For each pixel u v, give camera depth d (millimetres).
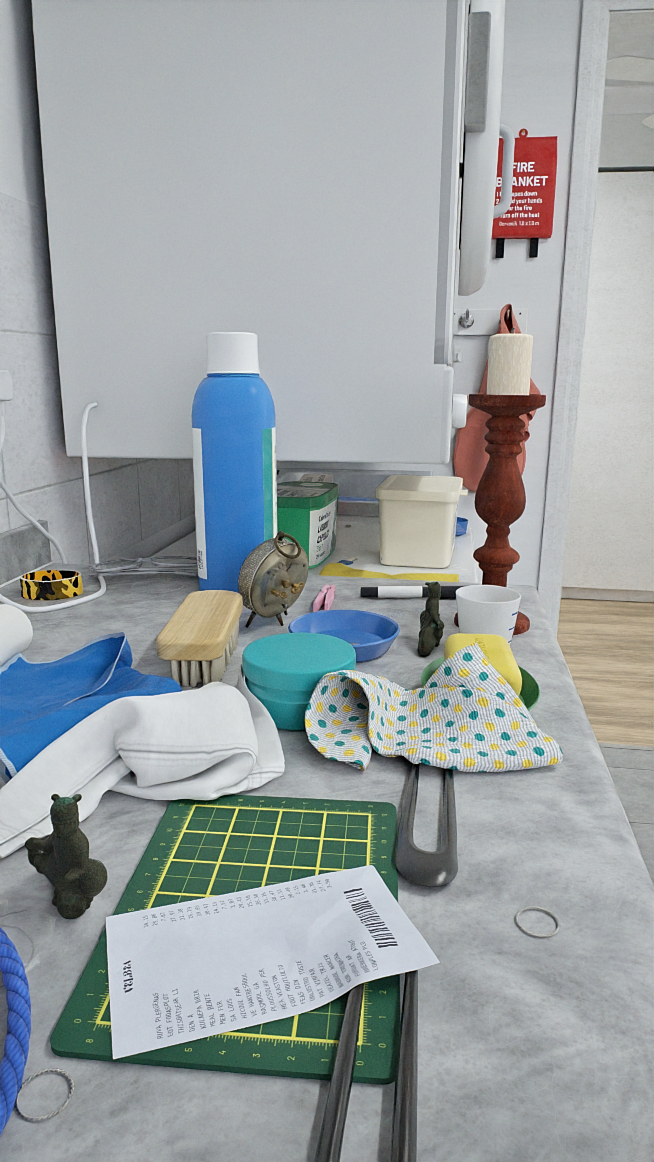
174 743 431
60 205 901
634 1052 269
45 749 428
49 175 893
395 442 911
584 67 1816
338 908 340
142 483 1313
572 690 593
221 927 328
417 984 290
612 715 2587
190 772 429
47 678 606
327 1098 245
